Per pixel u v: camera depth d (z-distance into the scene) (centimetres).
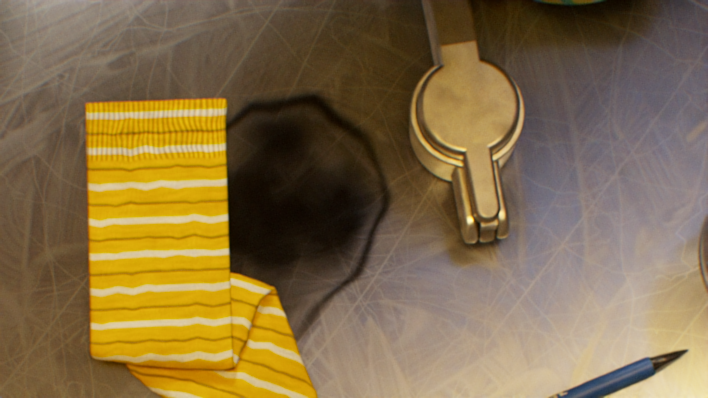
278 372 92.8
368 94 95.4
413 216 94.4
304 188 94.5
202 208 94.0
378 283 93.8
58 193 94.4
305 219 94.2
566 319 93.6
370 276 93.9
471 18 92.1
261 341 93.0
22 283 93.7
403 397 92.9
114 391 92.9
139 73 95.5
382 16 96.0
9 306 93.5
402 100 95.4
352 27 95.9
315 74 95.5
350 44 95.8
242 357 92.8
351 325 93.5
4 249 93.9
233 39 95.8
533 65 95.7
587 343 93.5
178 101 94.9
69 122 95.0
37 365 93.0
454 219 94.4
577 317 93.7
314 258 93.9
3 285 93.7
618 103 95.4
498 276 94.0
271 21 96.0
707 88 95.6
